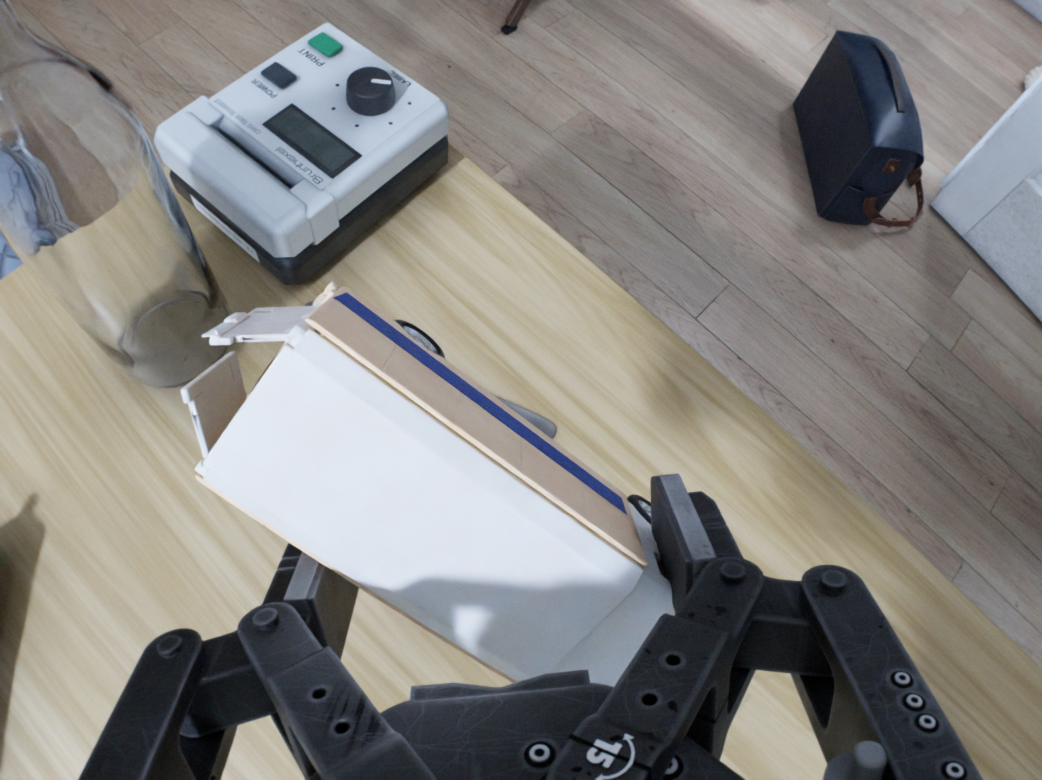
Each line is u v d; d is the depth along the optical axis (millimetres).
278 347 468
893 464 1320
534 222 533
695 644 113
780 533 459
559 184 1485
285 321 147
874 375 1395
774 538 457
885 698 103
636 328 507
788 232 1513
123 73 1478
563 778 90
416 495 144
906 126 1323
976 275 1543
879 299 1474
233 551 413
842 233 1534
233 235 471
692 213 1499
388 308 489
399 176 494
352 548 147
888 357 1417
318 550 149
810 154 1585
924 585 456
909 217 1585
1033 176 1350
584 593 153
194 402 140
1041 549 1287
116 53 1501
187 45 1530
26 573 390
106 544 404
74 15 1538
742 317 1408
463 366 479
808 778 398
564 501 151
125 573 399
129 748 108
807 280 1467
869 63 1382
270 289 484
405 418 140
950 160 1689
